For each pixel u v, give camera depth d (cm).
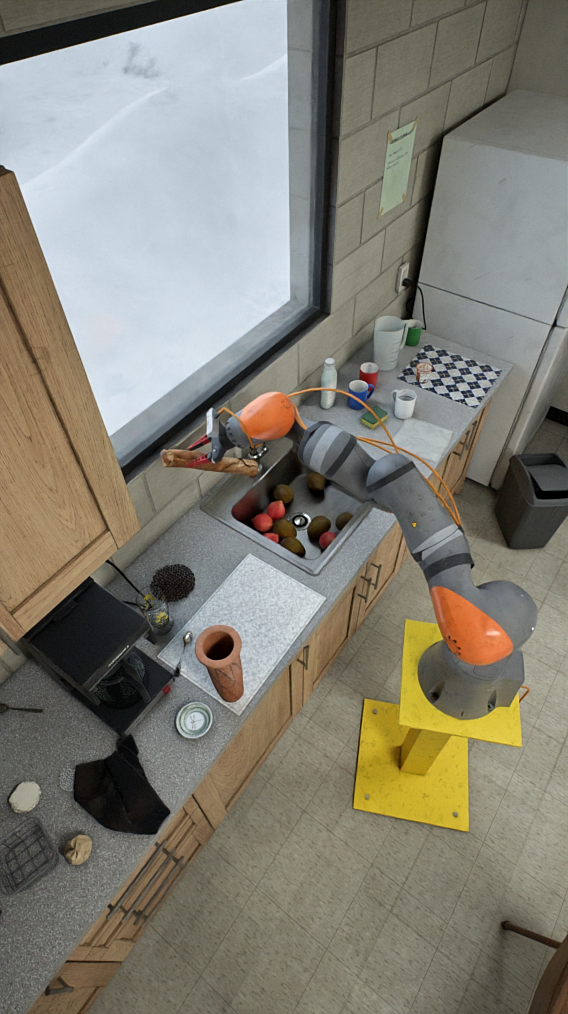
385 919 196.9
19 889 122.2
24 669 161.5
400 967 188.6
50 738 149.1
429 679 157.1
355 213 201.1
